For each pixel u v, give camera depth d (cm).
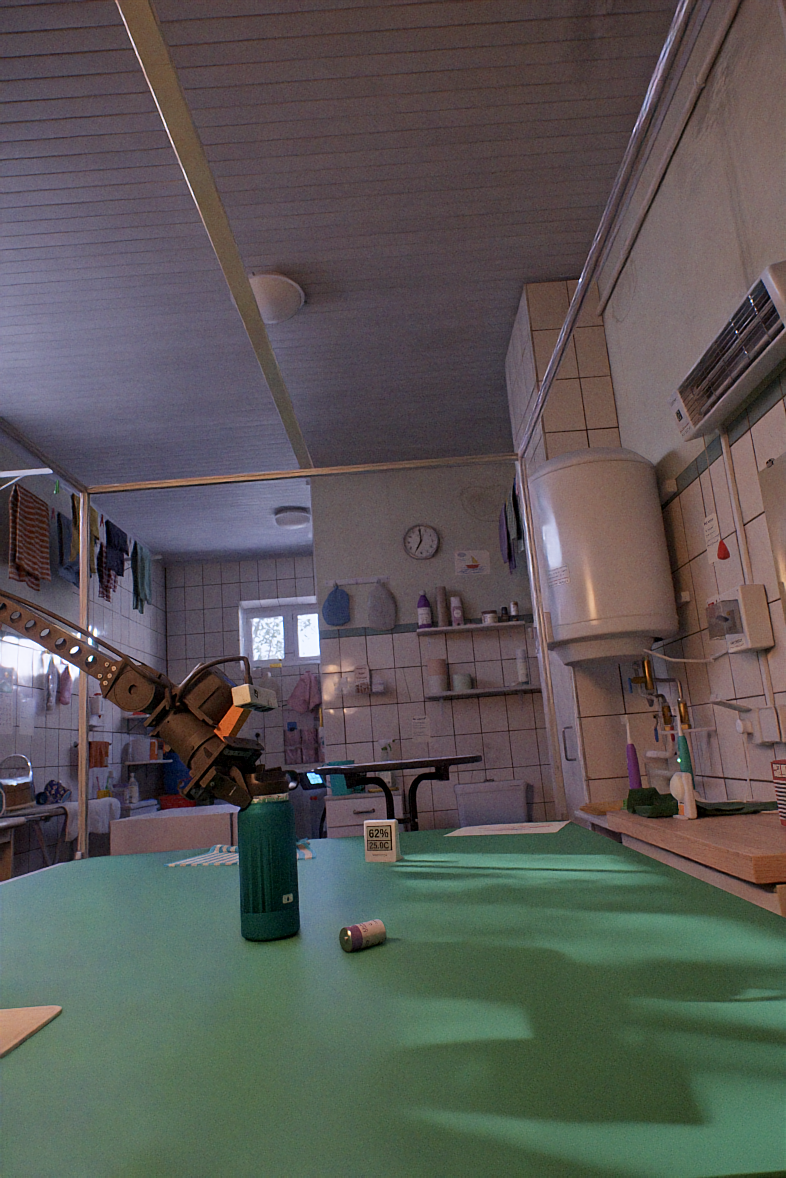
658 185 219.8
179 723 99.3
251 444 415.4
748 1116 41.6
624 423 267.2
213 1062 55.1
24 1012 69.3
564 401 275.6
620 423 271.6
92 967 85.1
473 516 456.9
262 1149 42.2
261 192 232.0
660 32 189.3
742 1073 46.7
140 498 484.1
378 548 453.2
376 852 150.1
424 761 244.1
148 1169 41.0
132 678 100.9
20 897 140.2
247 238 251.9
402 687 436.3
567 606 215.1
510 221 253.8
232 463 439.6
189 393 353.1
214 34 180.6
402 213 245.9
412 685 436.4
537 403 186.2
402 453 444.9
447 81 198.4
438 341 325.2
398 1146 41.4
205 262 262.2
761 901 112.6
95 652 103.7
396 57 190.4
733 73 171.4
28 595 397.4
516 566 450.4
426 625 433.0
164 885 140.8
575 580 214.3
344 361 335.6
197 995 71.5
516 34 186.7
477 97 204.0
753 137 164.9
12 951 96.3
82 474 438.1
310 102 201.4
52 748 410.9
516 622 429.2
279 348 321.0
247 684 96.4
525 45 189.9
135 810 437.9
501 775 425.9
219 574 638.8
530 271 281.6
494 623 429.2
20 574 362.4
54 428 377.6
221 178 225.2
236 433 400.0
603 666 255.9
